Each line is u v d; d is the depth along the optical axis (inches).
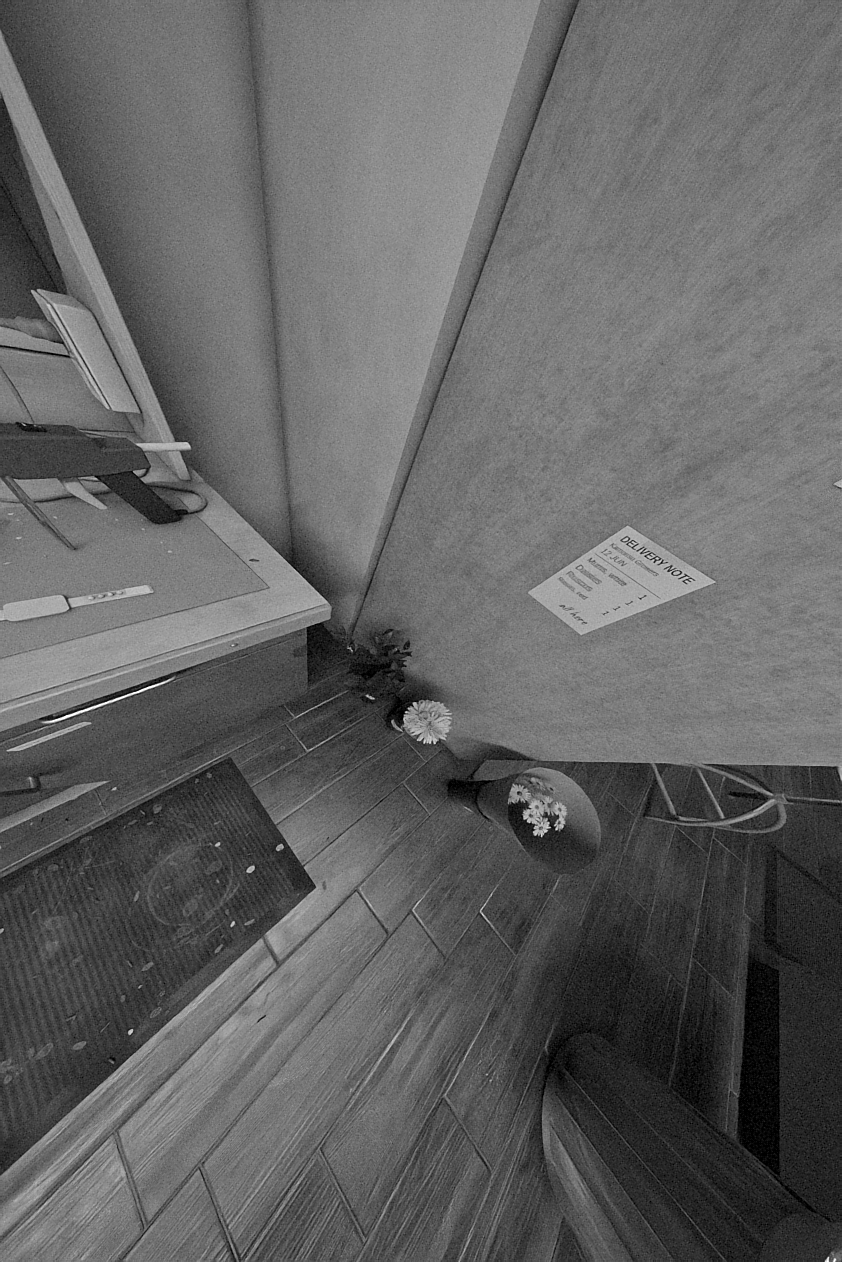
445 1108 24.32
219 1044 23.43
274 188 15.55
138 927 26.02
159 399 21.32
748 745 14.65
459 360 14.40
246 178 15.54
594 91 8.22
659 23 7.17
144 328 18.09
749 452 9.72
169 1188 19.47
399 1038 26.02
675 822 42.61
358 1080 24.08
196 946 26.20
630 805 47.36
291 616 14.33
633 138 8.19
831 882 48.15
